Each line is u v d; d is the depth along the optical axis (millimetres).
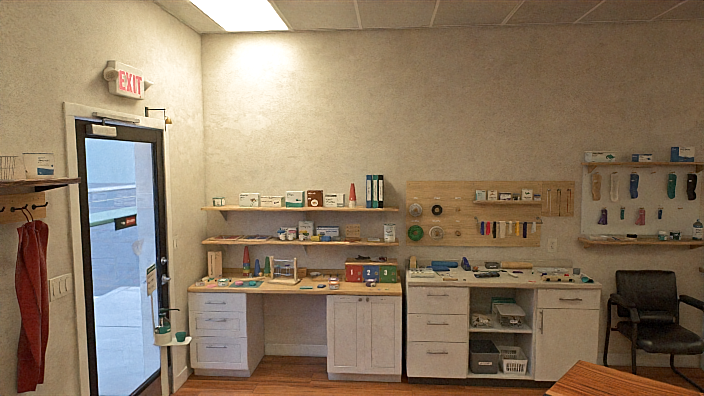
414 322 3709
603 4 3472
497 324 3817
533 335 3663
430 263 4215
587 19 3837
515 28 4002
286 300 4345
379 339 3787
